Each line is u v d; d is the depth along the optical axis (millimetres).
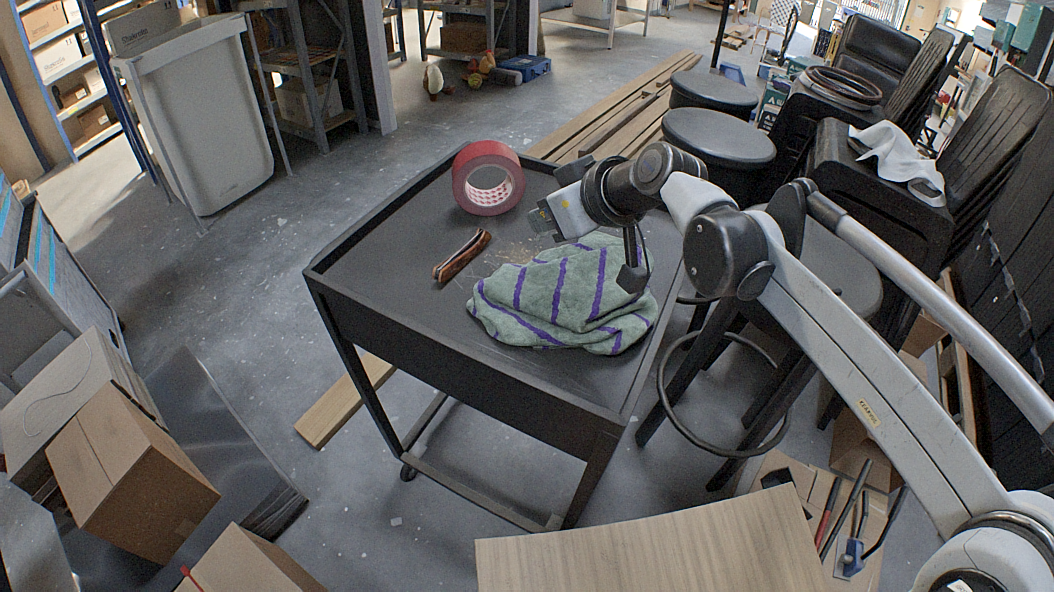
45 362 817
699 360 915
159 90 1419
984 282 1239
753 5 8349
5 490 864
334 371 1402
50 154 2812
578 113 2874
